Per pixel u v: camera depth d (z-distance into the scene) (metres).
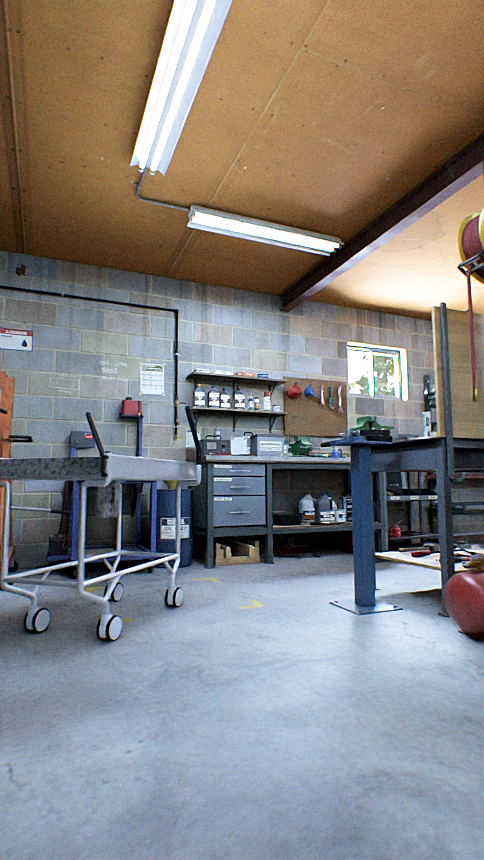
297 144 2.777
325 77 2.321
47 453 3.994
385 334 5.493
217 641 2.030
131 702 1.464
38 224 3.614
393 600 2.731
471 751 1.187
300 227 3.674
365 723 1.328
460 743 1.224
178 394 4.478
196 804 0.995
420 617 2.380
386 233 3.459
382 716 1.368
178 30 2.029
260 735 1.268
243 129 2.659
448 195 3.007
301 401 4.948
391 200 3.330
